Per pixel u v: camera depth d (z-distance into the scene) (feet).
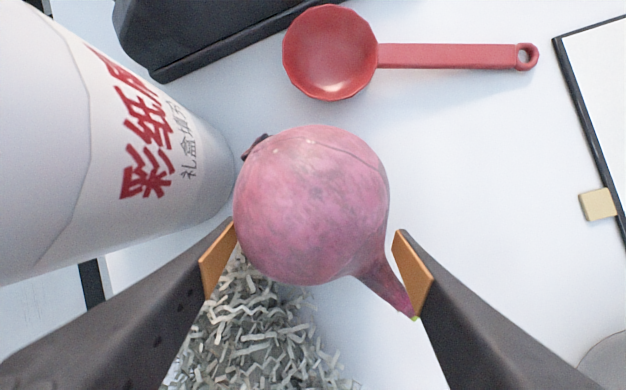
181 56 0.438
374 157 0.276
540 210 0.409
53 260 0.189
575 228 0.402
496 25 0.425
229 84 0.476
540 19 0.417
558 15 0.414
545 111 0.412
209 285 0.251
